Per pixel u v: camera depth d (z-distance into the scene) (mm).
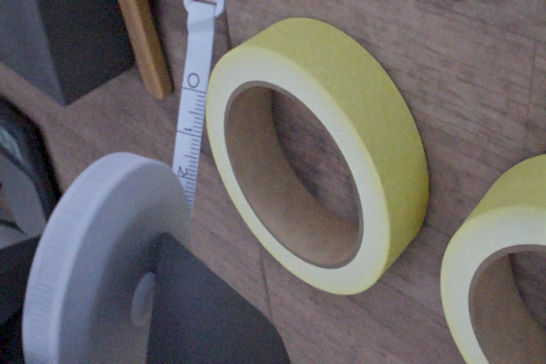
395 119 244
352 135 232
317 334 374
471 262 221
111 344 124
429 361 317
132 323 132
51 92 334
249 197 296
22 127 514
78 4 322
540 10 200
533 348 252
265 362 81
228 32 303
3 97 561
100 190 121
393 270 302
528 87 215
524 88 216
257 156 302
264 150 305
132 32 331
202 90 159
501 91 222
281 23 265
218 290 106
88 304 115
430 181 262
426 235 277
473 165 244
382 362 344
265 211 299
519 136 225
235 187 298
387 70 250
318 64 237
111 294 122
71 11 320
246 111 288
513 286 256
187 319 94
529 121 220
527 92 216
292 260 295
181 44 330
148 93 375
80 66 334
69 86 331
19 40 335
